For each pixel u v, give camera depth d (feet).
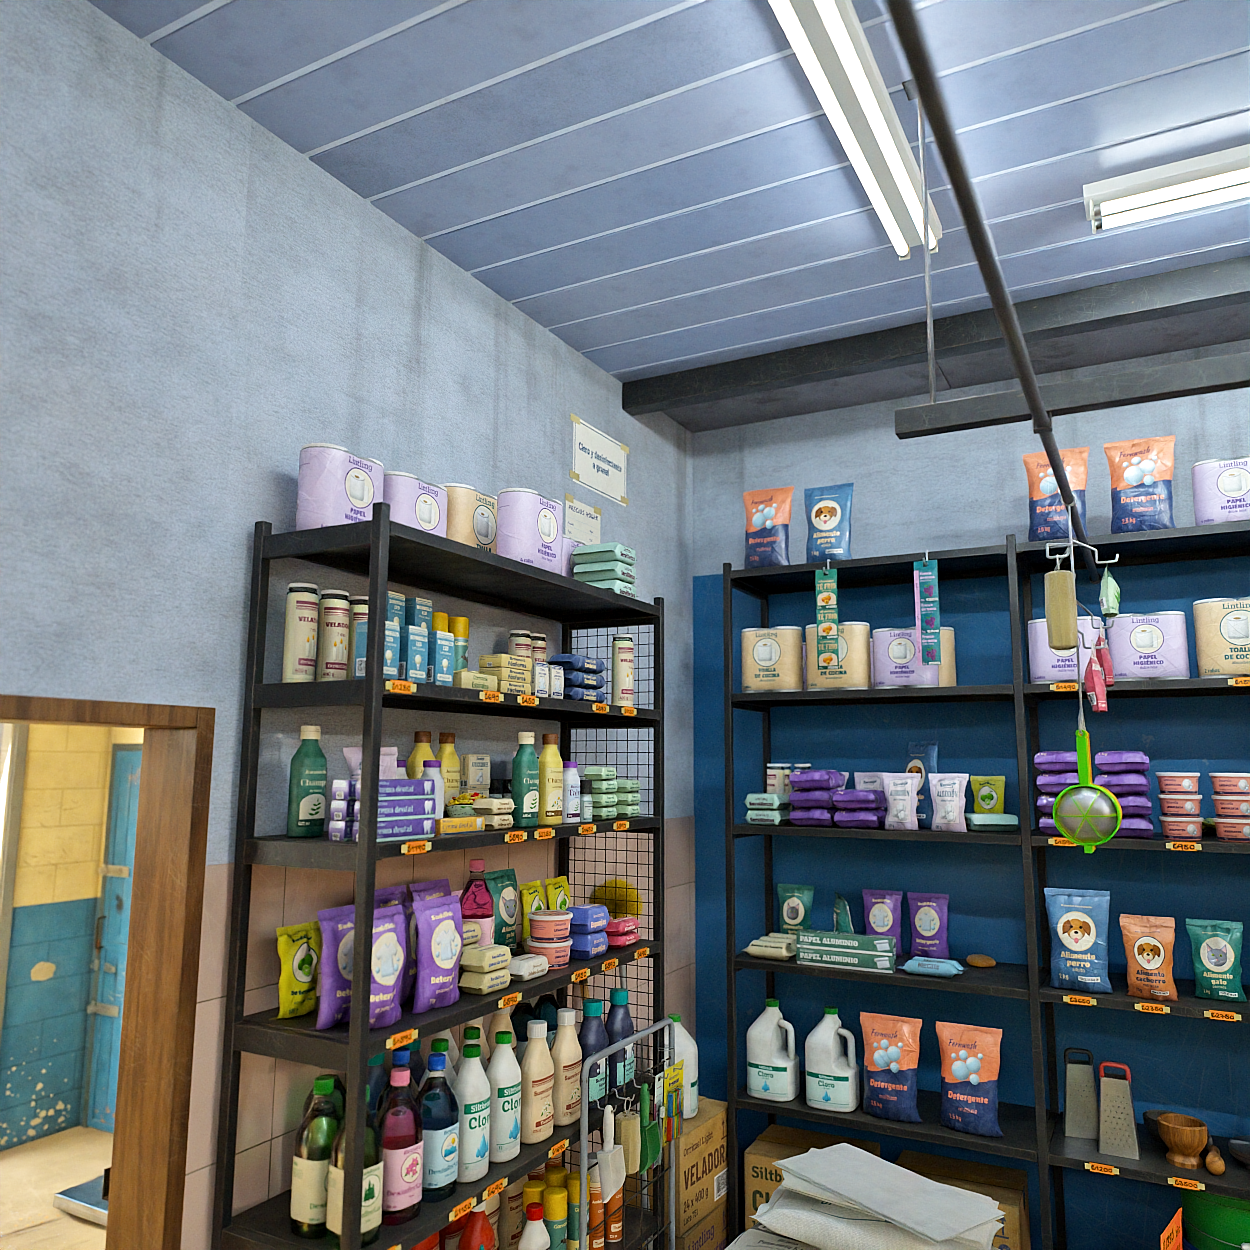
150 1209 5.760
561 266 8.836
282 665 6.765
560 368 10.311
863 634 10.580
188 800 6.056
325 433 7.262
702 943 12.260
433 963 6.382
